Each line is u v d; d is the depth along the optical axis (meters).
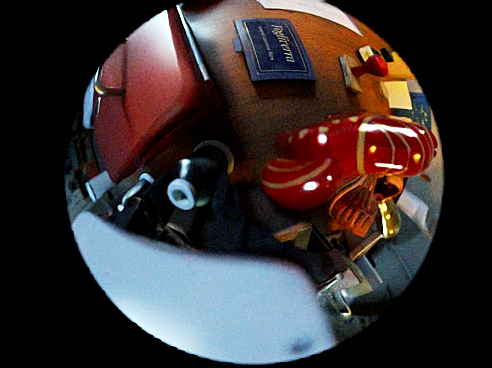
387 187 0.121
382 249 0.277
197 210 0.116
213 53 0.065
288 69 0.071
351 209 0.117
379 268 0.228
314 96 0.095
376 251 0.330
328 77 0.080
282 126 0.112
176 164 0.061
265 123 0.110
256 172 0.135
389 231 0.107
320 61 0.069
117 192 0.949
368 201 0.103
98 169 0.633
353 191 0.135
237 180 0.139
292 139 0.065
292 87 0.091
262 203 0.104
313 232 0.145
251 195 0.121
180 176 0.058
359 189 0.129
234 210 0.053
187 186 0.056
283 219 0.080
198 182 0.062
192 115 0.057
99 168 0.662
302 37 0.051
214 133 0.112
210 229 0.086
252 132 0.114
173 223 0.101
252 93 0.095
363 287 0.092
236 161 0.128
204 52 0.062
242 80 0.087
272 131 0.114
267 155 0.127
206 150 0.090
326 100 0.096
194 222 0.098
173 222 0.102
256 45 0.056
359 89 0.069
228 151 0.118
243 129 0.112
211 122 0.106
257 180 0.140
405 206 0.134
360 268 0.169
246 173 0.135
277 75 0.075
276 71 0.072
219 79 0.084
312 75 0.072
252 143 0.119
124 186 0.910
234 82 0.087
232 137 0.115
